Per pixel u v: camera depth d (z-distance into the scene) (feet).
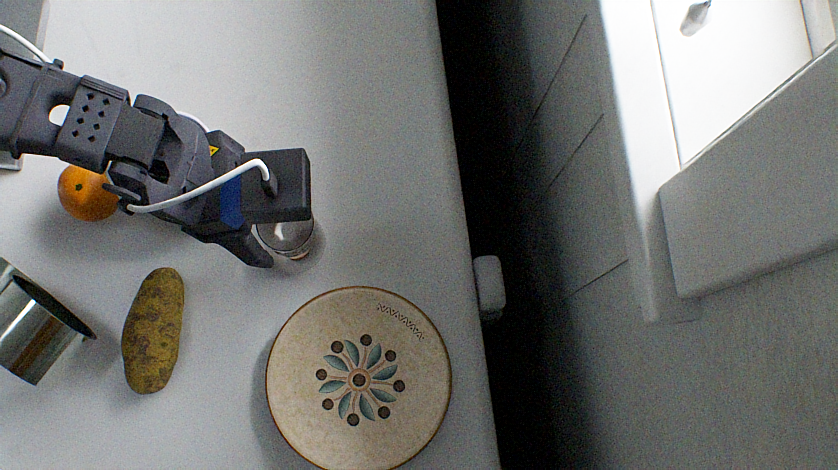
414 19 2.661
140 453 2.444
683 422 1.785
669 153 1.656
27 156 2.578
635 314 2.021
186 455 2.445
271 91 2.619
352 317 2.477
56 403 2.464
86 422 2.456
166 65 2.628
